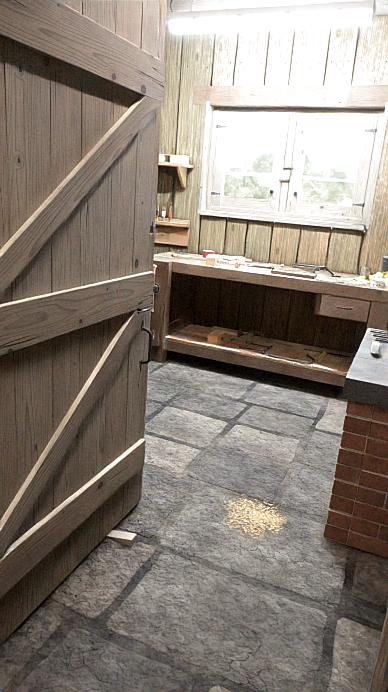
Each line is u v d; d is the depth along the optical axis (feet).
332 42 12.213
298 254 13.777
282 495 8.124
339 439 10.219
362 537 6.888
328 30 12.189
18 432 4.706
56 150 4.470
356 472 6.718
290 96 12.882
